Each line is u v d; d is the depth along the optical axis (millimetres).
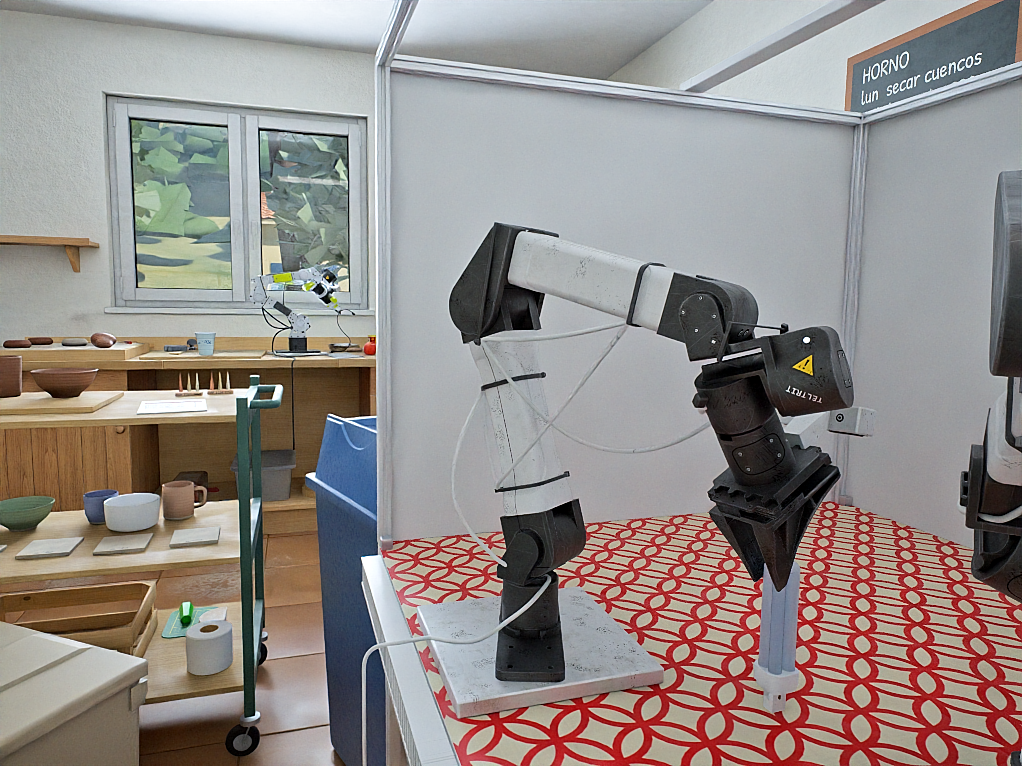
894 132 1262
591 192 1174
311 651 2236
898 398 1265
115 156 3549
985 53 1850
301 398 3841
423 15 3279
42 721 1096
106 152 3509
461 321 747
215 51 3568
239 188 3716
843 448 1374
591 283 672
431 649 762
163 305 3685
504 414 749
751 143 1261
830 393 548
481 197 1116
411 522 1135
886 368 1289
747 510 607
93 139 3448
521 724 640
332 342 3863
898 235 1258
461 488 1156
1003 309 255
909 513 1246
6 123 3335
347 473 1509
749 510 605
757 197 1277
